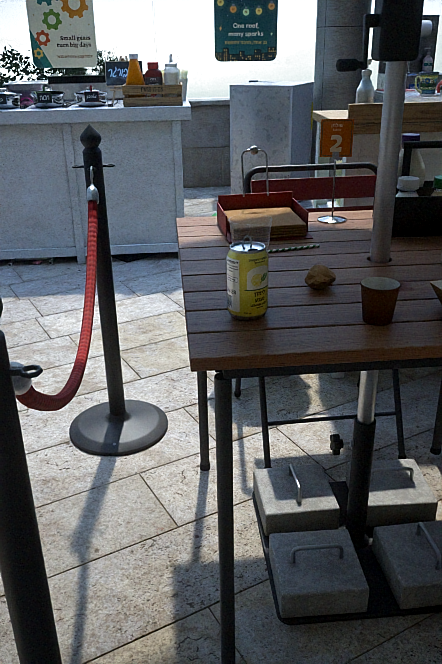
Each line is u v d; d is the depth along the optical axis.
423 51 5.160
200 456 1.868
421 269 1.227
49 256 3.624
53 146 3.396
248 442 2.005
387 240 1.257
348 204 2.102
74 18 5.009
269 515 1.579
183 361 2.520
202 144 5.358
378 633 1.355
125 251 3.652
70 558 1.567
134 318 2.920
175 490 1.797
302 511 1.588
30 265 3.646
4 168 3.420
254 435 2.040
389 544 1.477
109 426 2.033
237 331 0.987
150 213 3.591
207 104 5.203
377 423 2.091
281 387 2.319
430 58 5.116
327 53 4.763
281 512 1.584
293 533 1.516
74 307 3.054
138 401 2.190
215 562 1.547
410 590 1.369
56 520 1.693
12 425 0.667
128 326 2.839
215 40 5.165
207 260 1.300
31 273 3.518
